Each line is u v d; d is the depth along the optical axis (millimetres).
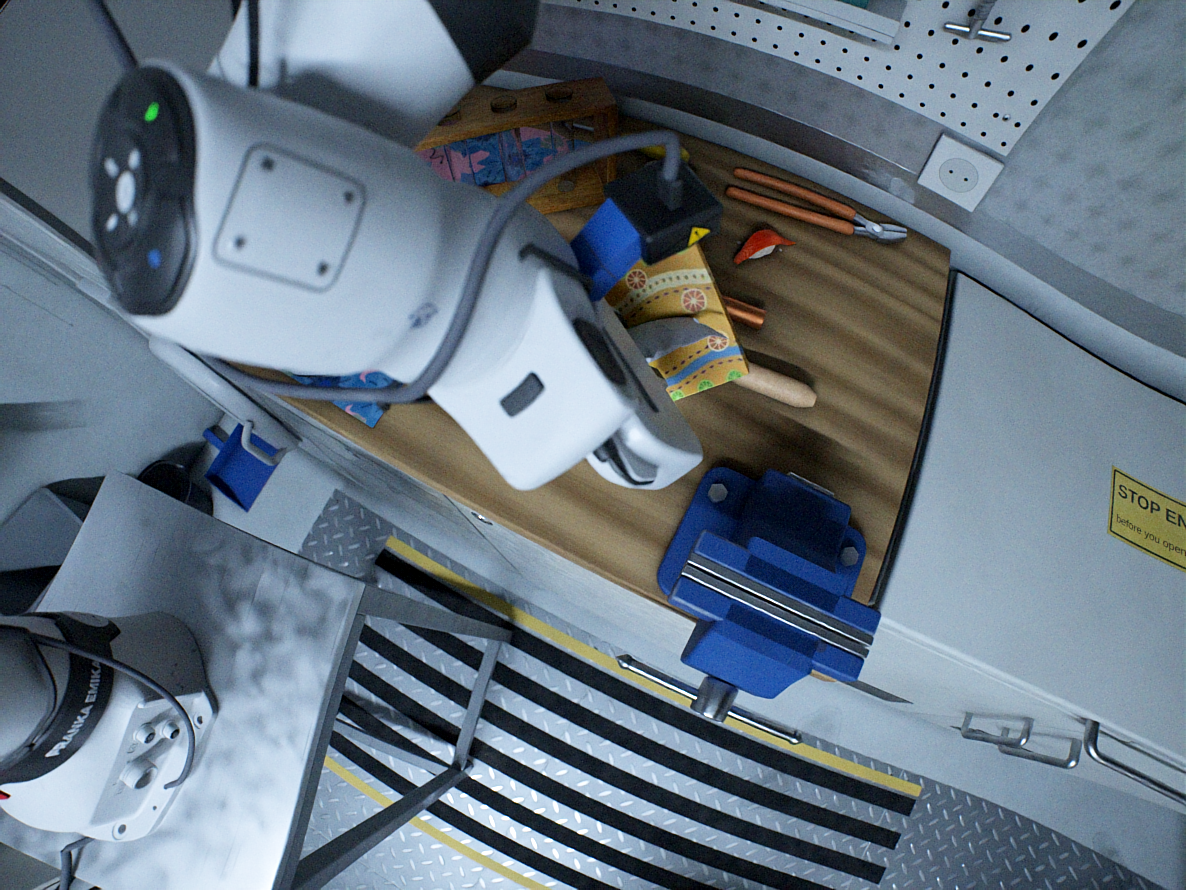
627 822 1144
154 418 1257
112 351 1045
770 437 524
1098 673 430
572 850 1117
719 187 648
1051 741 596
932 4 371
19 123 368
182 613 451
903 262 610
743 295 584
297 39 138
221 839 373
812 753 1194
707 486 492
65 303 898
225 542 480
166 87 95
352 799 1147
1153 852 1051
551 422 218
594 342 223
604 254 249
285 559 475
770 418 531
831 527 417
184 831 374
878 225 614
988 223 554
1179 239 436
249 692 427
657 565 481
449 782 978
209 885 359
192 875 362
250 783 395
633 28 563
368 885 1060
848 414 533
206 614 452
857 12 345
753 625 342
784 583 351
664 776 1187
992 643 450
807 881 1065
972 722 726
